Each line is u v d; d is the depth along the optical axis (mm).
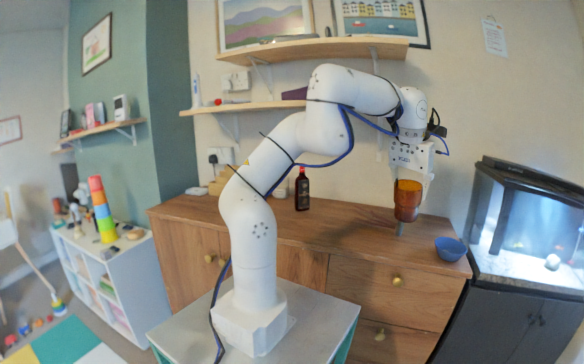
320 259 732
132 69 1007
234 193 462
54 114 1991
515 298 461
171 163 1233
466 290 580
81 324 1432
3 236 1342
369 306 699
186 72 1177
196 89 996
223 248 916
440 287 560
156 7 881
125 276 1127
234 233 414
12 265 1813
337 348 454
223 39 1031
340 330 494
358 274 685
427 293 587
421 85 718
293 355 448
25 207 1909
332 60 857
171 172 1244
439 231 723
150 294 1283
